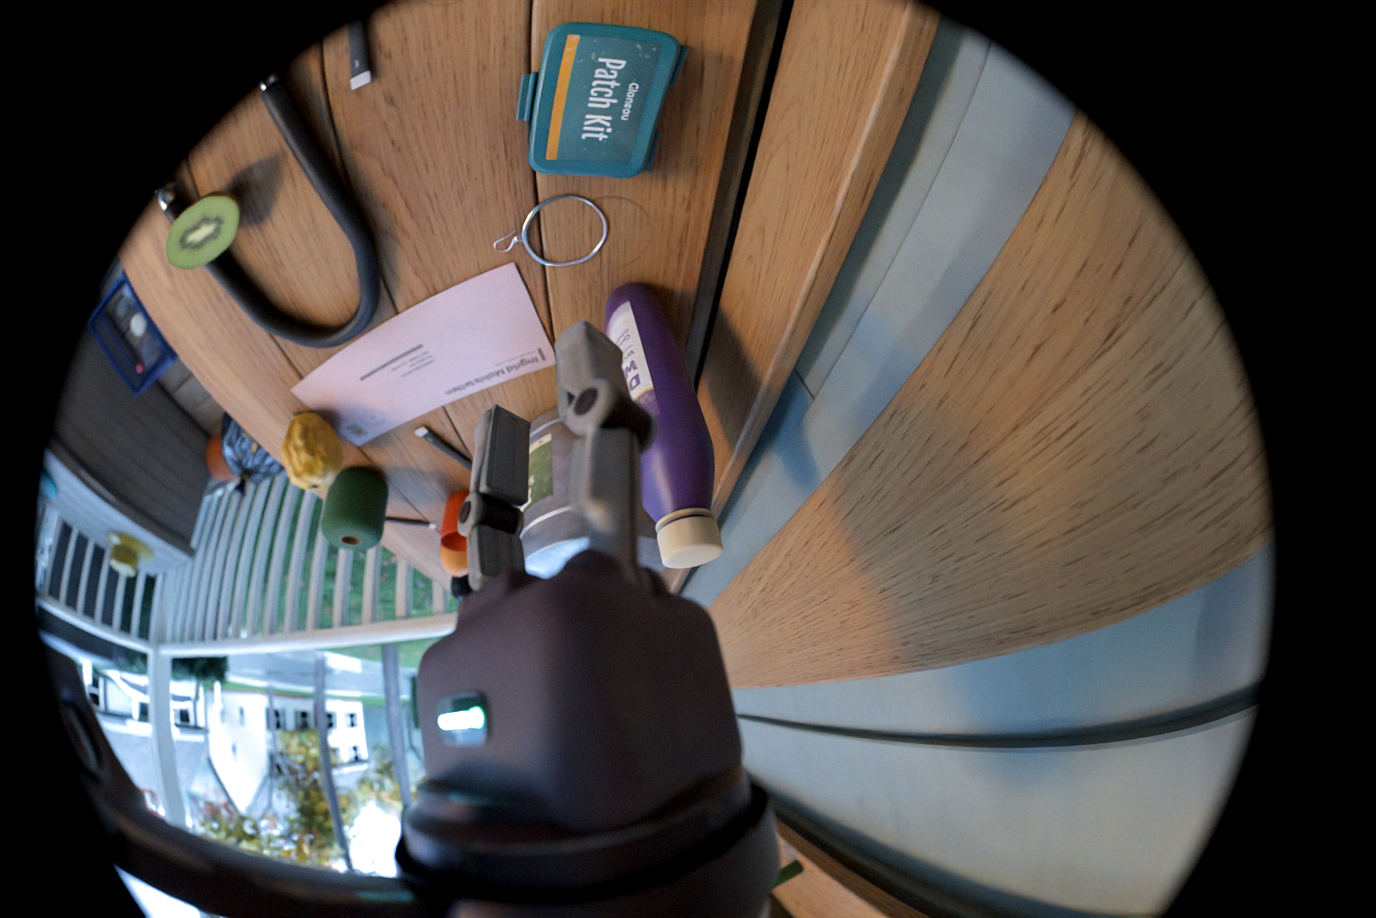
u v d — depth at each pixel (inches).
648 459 7.07
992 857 3.61
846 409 7.66
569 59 2.08
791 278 6.08
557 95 2.88
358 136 2.26
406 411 11.11
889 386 6.15
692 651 2.23
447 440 13.38
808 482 10.08
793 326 6.79
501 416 4.07
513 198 5.63
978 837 4.12
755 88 3.66
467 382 10.87
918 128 2.22
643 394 7.25
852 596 6.52
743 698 18.97
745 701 18.74
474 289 7.75
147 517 16.20
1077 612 2.14
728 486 13.50
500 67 2.11
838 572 6.91
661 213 6.85
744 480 15.09
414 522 18.14
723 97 3.63
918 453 4.35
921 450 4.28
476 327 8.96
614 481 2.56
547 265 7.79
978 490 3.43
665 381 7.24
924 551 4.56
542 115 3.28
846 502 6.32
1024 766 3.43
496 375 10.99
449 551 19.38
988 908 3.16
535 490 12.28
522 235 6.71
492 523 3.71
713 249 8.97
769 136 4.37
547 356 10.85
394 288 6.77
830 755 10.06
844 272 6.30
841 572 6.80
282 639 29.26
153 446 15.76
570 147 4.15
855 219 4.17
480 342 9.52
